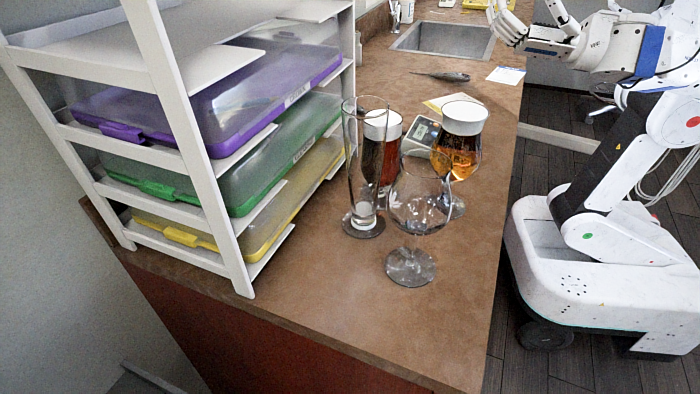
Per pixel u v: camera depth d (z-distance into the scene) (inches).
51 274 20.03
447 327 18.11
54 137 17.06
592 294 42.95
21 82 15.14
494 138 32.04
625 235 43.23
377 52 50.30
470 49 61.81
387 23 60.60
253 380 28.92
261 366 25.66
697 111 31.92
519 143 96.71
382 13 57.12
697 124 32.69
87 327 22.96
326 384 22.43
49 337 20.82
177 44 15.89
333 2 21.72
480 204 25.25
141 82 12.04
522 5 69.93
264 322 20.20
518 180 84.25
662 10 38.21
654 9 99.27
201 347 29.11
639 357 49.36
